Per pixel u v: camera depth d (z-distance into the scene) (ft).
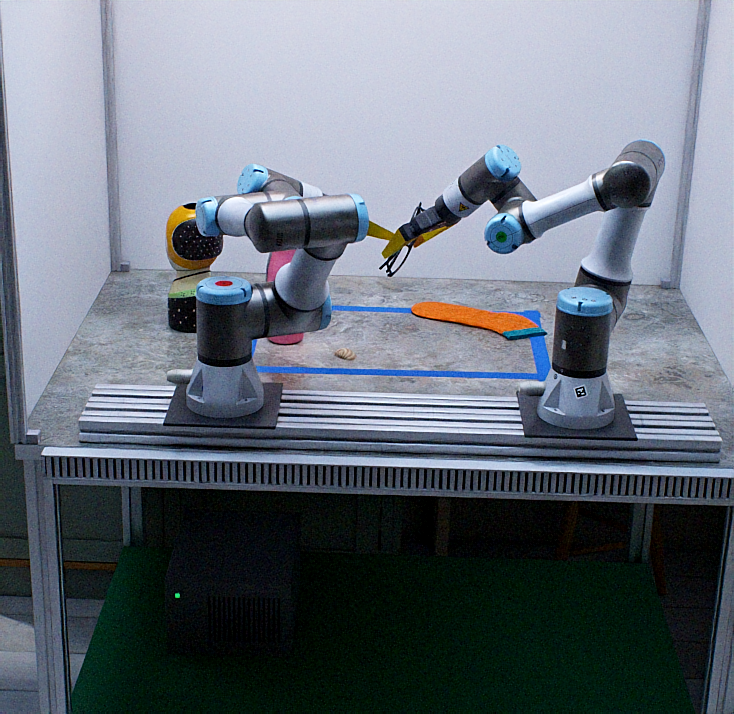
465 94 10.128
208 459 7.807
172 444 7.924
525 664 9.921
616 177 7.530
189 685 9.594
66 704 8.564
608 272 8.026
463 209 8.321
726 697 8.443
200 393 7.969
